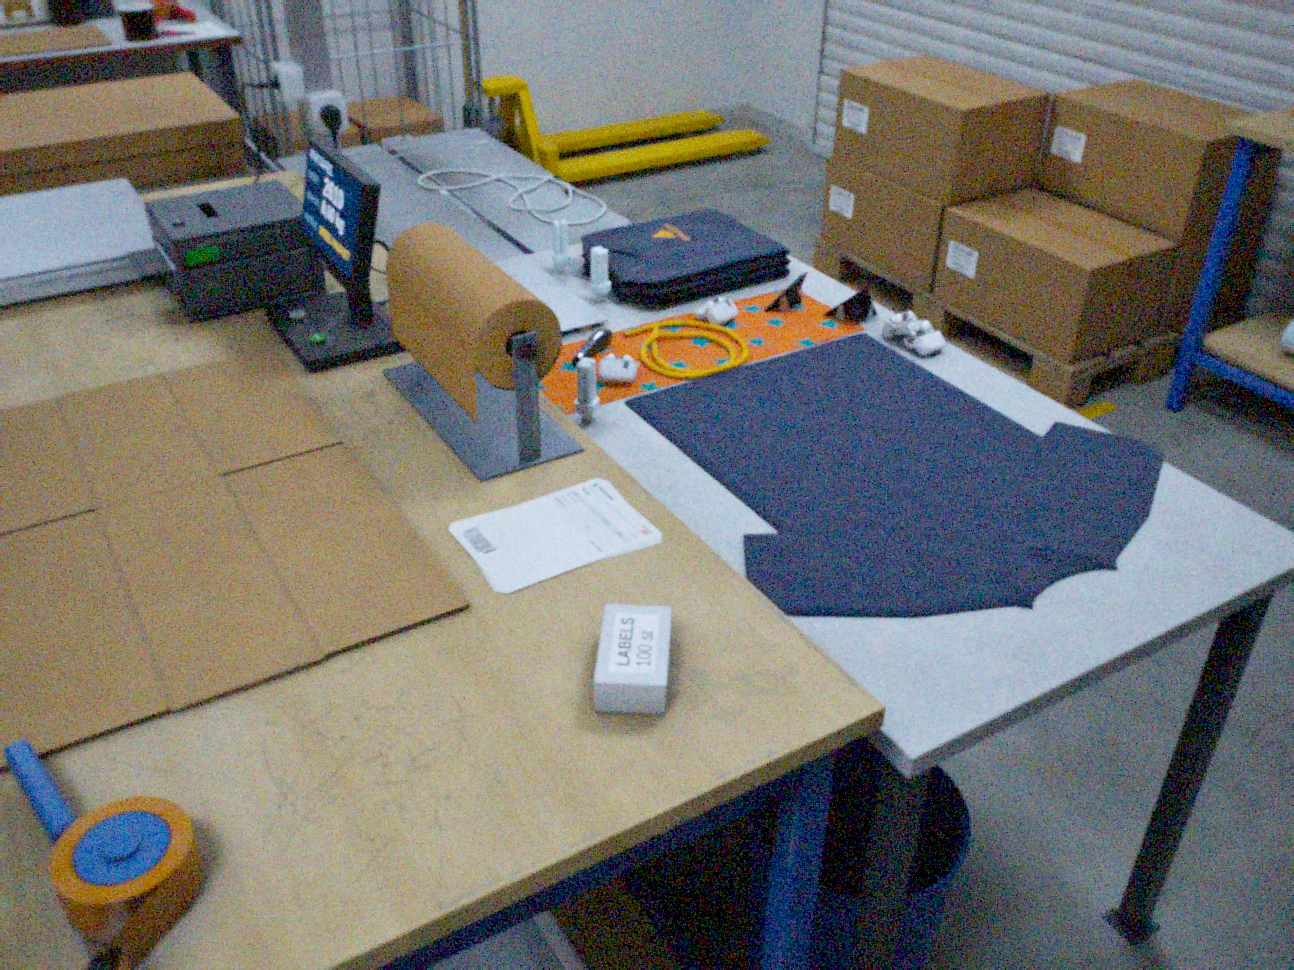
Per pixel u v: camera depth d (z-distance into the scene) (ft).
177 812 3.217
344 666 3.979
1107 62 13.468
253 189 6.542
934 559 5.046
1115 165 11.726
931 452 5.780
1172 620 4.744
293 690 3.878
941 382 6.388
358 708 3.812
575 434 5.274
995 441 5.875
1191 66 12.617
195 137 8.172
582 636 4.121
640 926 5.622
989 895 6.776
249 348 5.950
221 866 3.285
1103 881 6.865
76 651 3.990
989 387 6.380
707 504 5.406
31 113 8.294
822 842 4.243
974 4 14.871
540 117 17.949
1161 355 11.939
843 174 13.329
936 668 4.490
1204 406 11.643
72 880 3.026
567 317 6.946
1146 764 7.639
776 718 3.794
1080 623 4.722
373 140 15.110
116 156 7.965
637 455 5.756
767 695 3.883
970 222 11.862
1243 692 8.215
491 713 3.799
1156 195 11.417
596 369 6.478
